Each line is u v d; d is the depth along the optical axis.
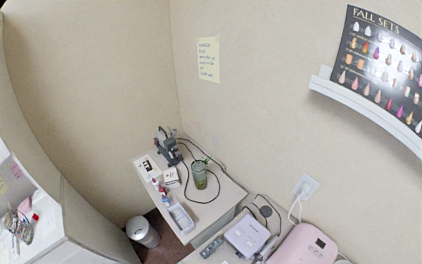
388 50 0.121
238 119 0.599
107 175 0.812
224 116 0.656
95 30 0.372
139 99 0.735
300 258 0.382
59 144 0.503
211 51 0.511
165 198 0.624
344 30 0.173
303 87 0.342
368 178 0.289
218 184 0.755
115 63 0.537
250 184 0.752
